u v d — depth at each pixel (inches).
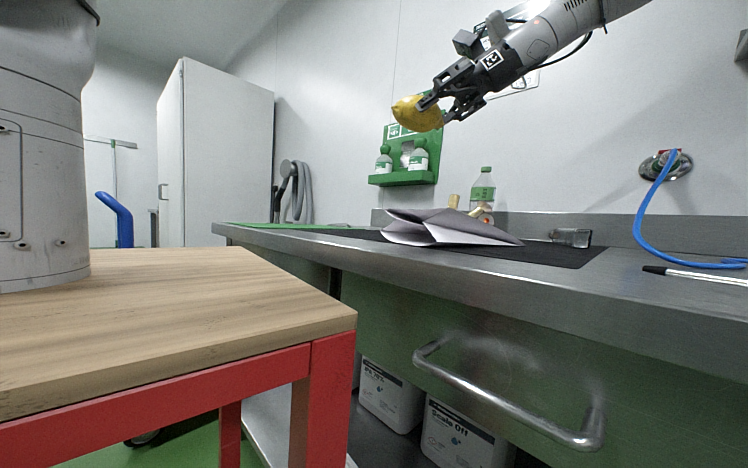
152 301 6.52
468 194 34.73
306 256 15.19
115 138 97.87
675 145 21.99
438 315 10.38
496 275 7.74
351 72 50.25
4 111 6.17
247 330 5.23
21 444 3.49
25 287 6.79
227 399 5.05
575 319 6.45
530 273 8.00
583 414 7.25
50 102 6.88
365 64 47.51
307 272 17.20
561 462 7.65
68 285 7.39
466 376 9.63
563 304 6.61
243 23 77.72
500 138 31.69
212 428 34.66
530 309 7.14
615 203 24.70
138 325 5.18
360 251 11.90
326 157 56.81
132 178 102.78
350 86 50.58
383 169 41.33
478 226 15.70
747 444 5.37
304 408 6.44
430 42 38.01
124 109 98.38
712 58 20.51
